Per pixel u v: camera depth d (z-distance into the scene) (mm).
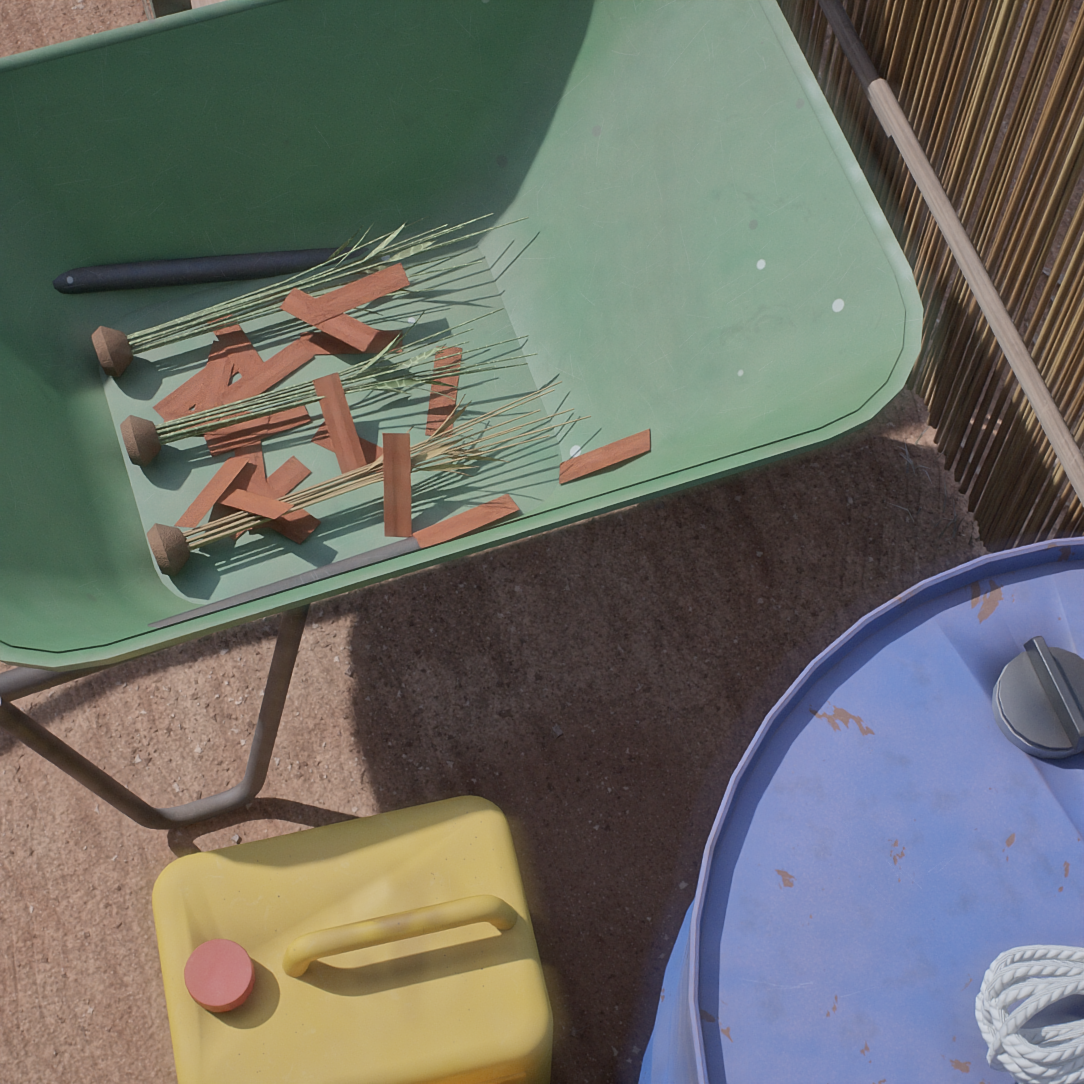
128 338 1898
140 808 1990
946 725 1218
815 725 1217
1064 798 1198
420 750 2111
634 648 2168
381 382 1881
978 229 1992
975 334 2056
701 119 1855
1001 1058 1084
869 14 2104
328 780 2096
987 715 1221
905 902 1168
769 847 1182
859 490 2258
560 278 1937
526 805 2086
